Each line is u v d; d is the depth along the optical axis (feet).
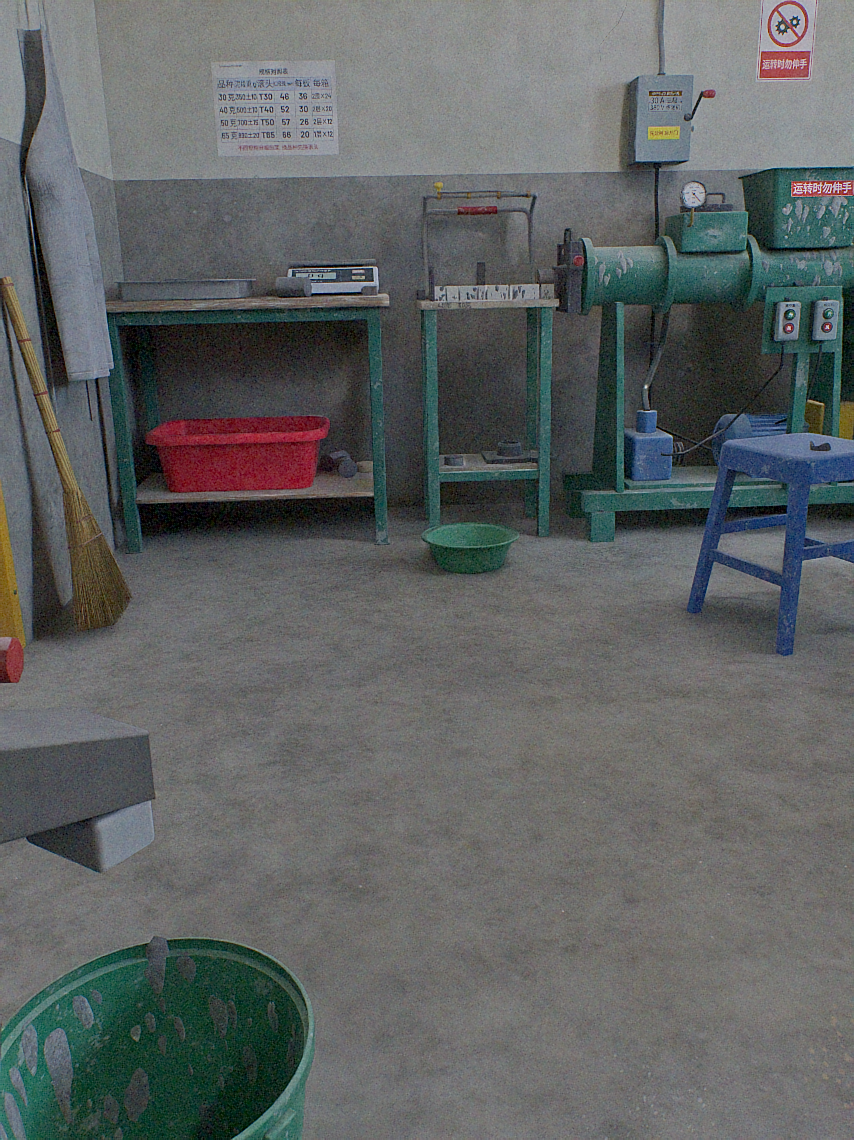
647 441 10.615
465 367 11.921
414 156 11.188
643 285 10.171
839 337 10.340
